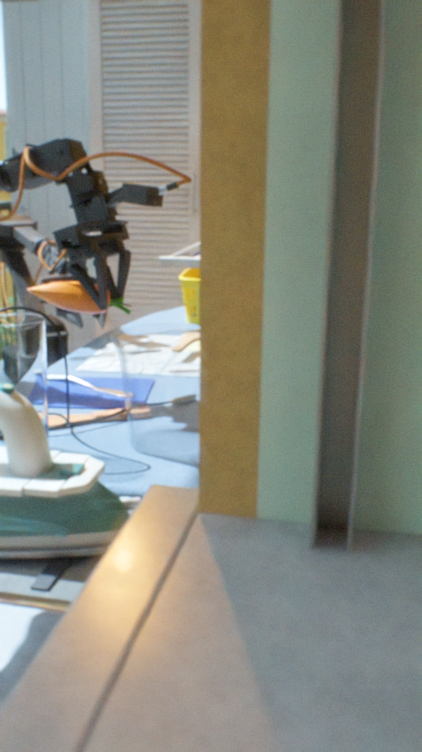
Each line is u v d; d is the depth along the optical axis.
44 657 0.342
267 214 0.427
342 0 0.365
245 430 0.467
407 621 0.371
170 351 1.319
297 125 0.410
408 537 0.457
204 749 0.287
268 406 0.459
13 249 1.710
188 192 2.855
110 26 2.742
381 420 0.447
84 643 0.353
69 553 0.631
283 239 0.429
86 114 3.108
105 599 0.389
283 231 0.428
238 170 0.423
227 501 0.484
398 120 0.398
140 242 2.954
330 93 0.401
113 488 0.761
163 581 0.410
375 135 0.371
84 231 0.988
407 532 0.463
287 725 0.300
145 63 2.764
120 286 1.018
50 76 3.095
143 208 2.917
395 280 0.422
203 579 0.409
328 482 0.461
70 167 0.922
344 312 0.429
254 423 0.464
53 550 0.630
